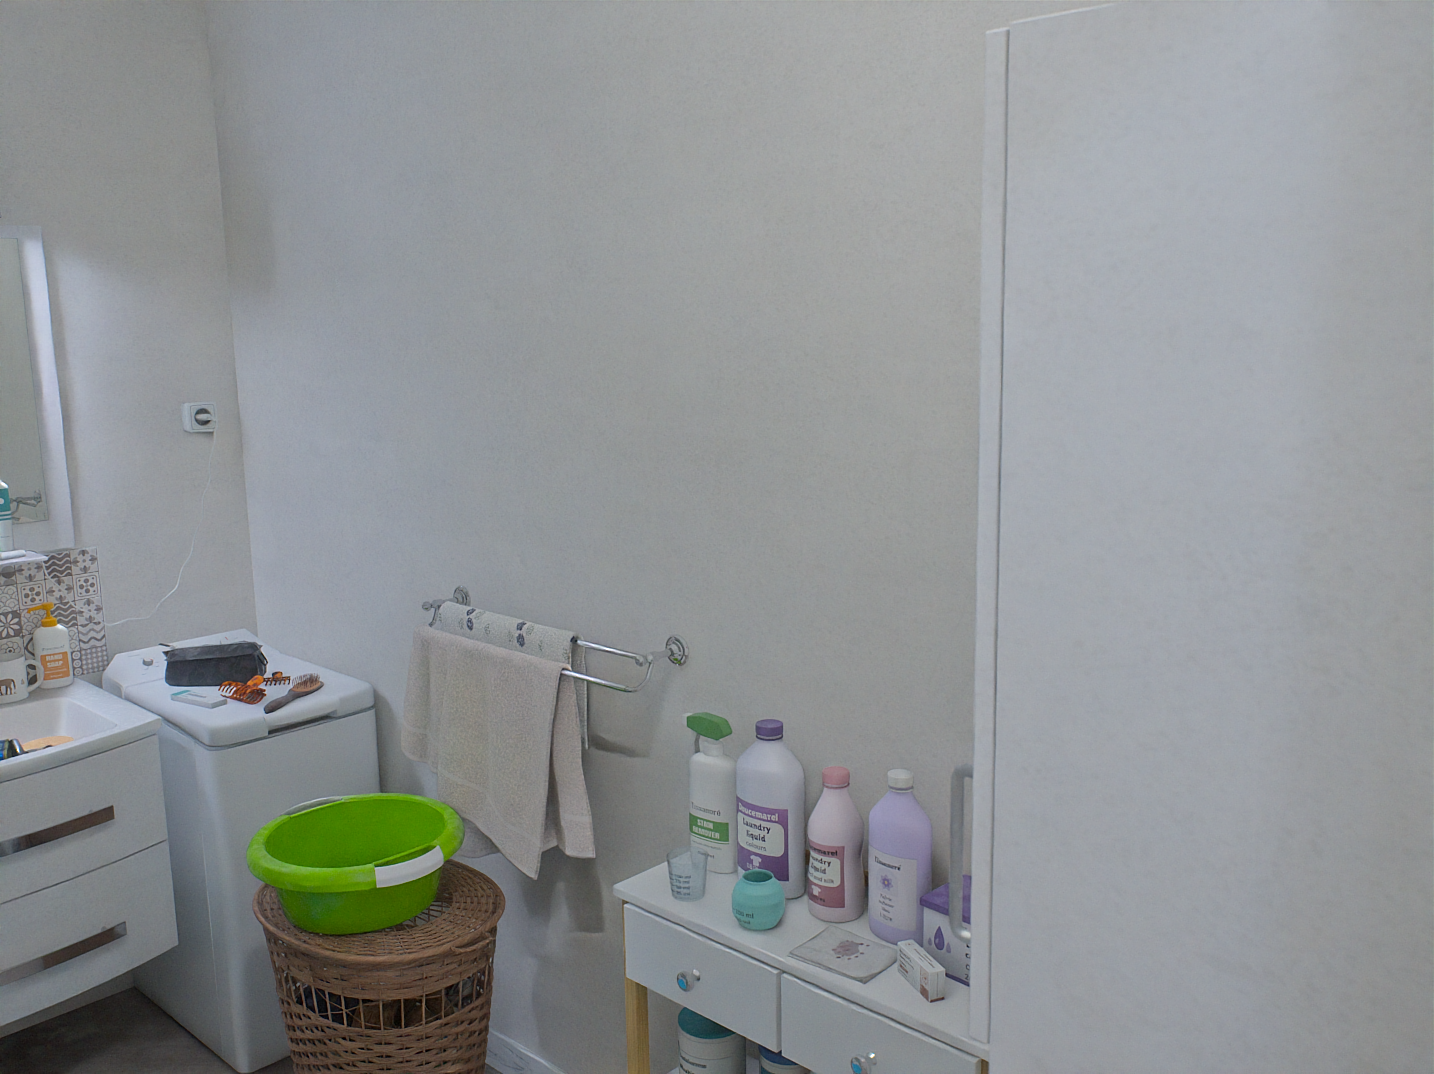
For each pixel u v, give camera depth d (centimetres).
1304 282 68.1
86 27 291.0
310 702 281.6
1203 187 71.1
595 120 221.6
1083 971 83.4
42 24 284.3
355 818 252.7
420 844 250.6
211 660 294.5
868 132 183.2
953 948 175.3
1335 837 71.1
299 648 322.2
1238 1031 76.6
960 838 93.0
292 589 320.4
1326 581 69.5
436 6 247.7
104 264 299.2
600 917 252.2
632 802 240.4
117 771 264.8
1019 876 85.8
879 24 179.4
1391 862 69.2
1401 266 64.8
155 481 313.2
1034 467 80.8
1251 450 71.3
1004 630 84.0
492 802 250.3
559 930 262.2
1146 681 77.6
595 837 249.7
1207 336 72.1
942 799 190.6
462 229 251.9
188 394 316.8
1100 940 82.2
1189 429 73.6
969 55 170.5
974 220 173.4
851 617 197.8
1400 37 63.4
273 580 326.7
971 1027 90.5
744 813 202.2
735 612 214.9
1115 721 79.4
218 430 323.3
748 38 195.9
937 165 176.2
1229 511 72.6
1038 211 78.1
